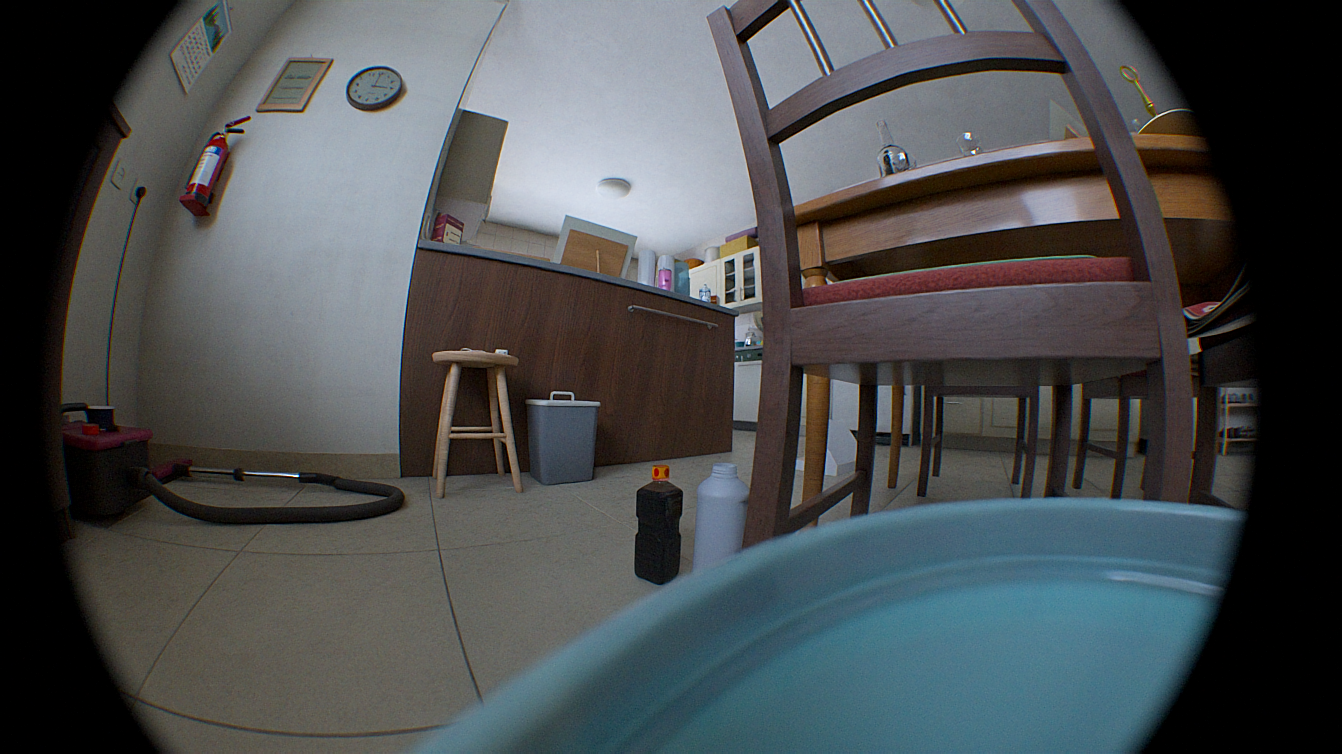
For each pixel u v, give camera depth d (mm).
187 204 371
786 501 334
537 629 397
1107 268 110
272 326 752
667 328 1817
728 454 2030
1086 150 157
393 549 543
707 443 2005
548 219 4258
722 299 4210
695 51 1652
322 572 385
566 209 4012
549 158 2936
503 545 660
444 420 944
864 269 859
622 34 1519
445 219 1174
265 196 656
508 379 1324
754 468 346
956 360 213
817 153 2598
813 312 315
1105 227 258
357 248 935
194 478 472
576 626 416
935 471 1224
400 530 636
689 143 2720
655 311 1704
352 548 498
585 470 1272
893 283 281
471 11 1004
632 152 2891
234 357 654
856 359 281
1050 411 1326
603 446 1590
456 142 1598
